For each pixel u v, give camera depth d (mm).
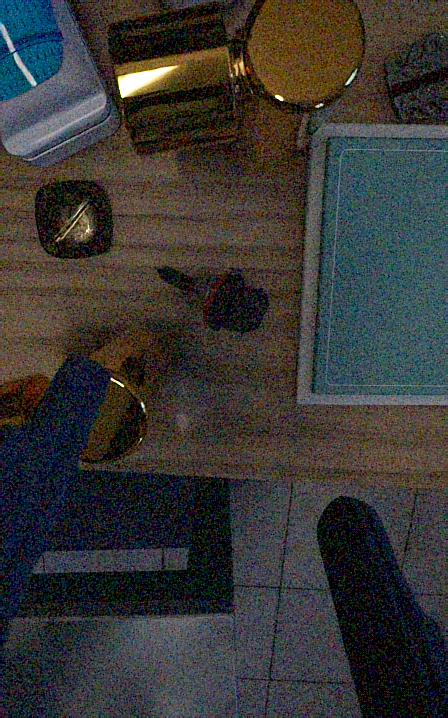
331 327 242
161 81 124
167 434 273
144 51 122
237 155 219
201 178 238
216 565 332
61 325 258
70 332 259
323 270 235
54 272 250
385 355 246
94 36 222
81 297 254
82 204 236
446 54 221
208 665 295
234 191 240
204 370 264
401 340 243
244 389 266
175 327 258
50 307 255
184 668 295
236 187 239
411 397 258
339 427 272
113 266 249
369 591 105
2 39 172
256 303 236
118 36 123
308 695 1331
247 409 269
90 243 242
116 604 297
